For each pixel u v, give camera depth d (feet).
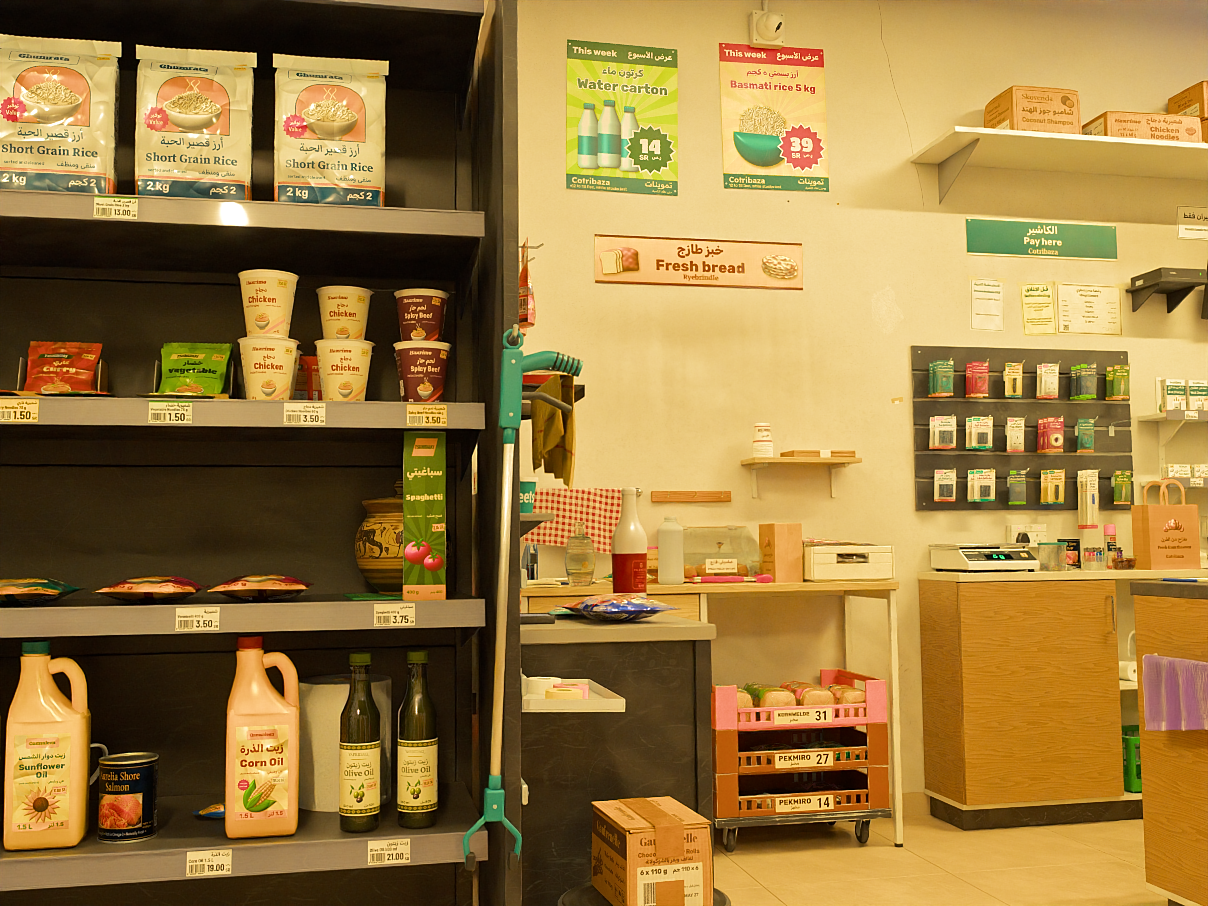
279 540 7.184
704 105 14.731
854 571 13.202
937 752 14.278
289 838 5.905
